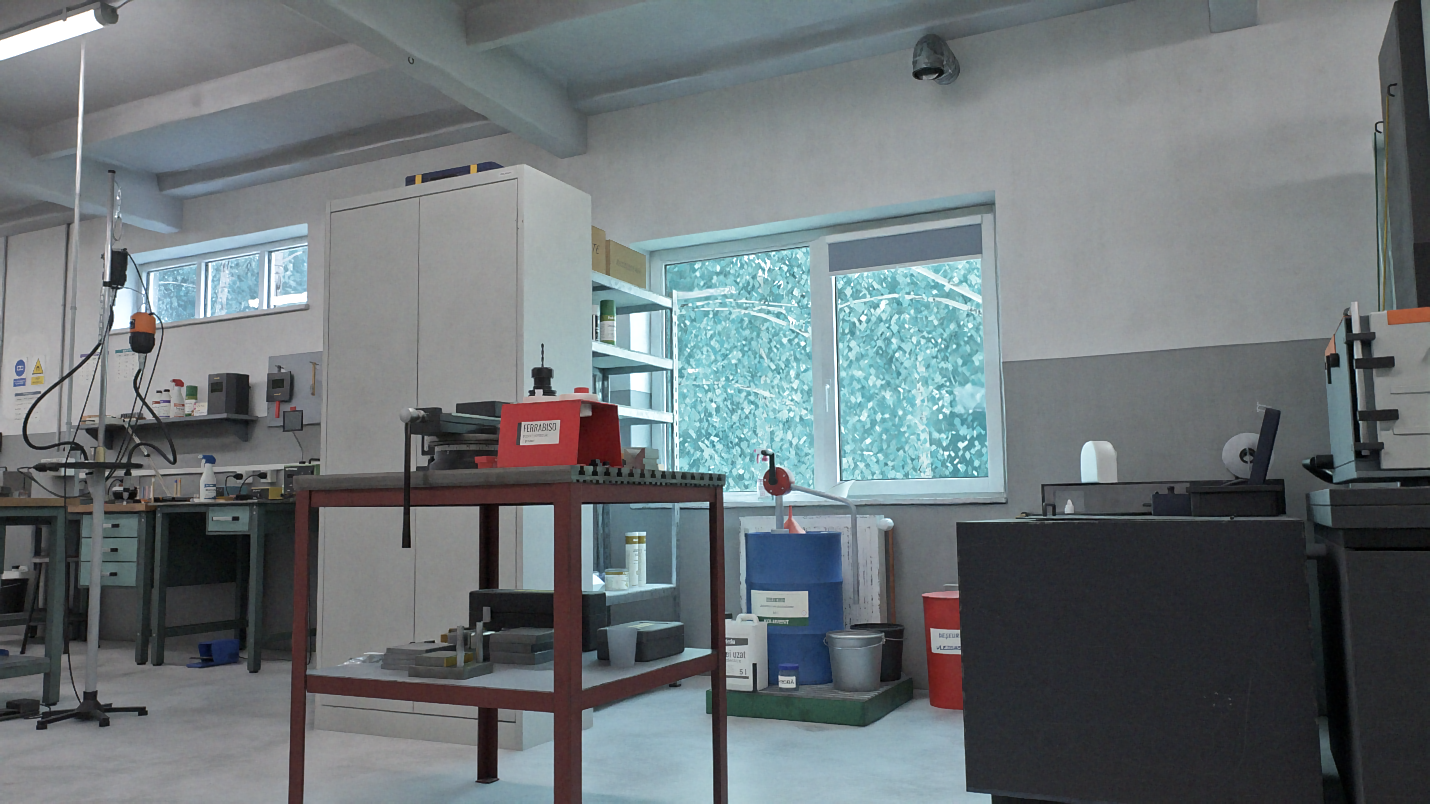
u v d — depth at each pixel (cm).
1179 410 414.6
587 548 386.0
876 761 324.1
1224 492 297.9
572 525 219.5
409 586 372.1
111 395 703.9
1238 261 409.5
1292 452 396.4
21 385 747.6
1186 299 416.6
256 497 565.6
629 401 526.2
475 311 368.7
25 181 598.8
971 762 257.8
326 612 388.4
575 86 532.9
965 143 460.8
